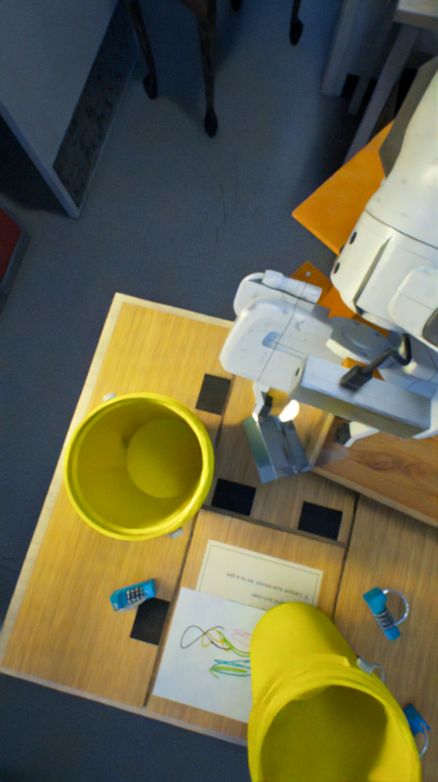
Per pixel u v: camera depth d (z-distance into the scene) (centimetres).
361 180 62.3
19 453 133.7
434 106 15.9
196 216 149.6
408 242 17.9
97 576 55.0
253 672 45.3
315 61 162.2
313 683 34.6
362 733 42.3
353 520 56.7
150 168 153.4
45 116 114.9
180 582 54.9
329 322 26.5
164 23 166.0
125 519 41.7
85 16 121.0
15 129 106.9
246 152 154.6
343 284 21.5
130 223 149.2
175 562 55.3
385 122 121.7
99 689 52.5
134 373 60.3
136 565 55.3
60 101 119.9
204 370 60.4
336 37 137.8
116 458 53.1
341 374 21.4
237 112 157.9
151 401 40.9
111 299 143.6
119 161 154.1
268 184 152.0
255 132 156.2
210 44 117.7
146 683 52.6
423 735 51.4
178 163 153.8
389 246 18.6
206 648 53.3
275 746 42.1
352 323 27.6
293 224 148.8
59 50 113.4
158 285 144.6
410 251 18.0
